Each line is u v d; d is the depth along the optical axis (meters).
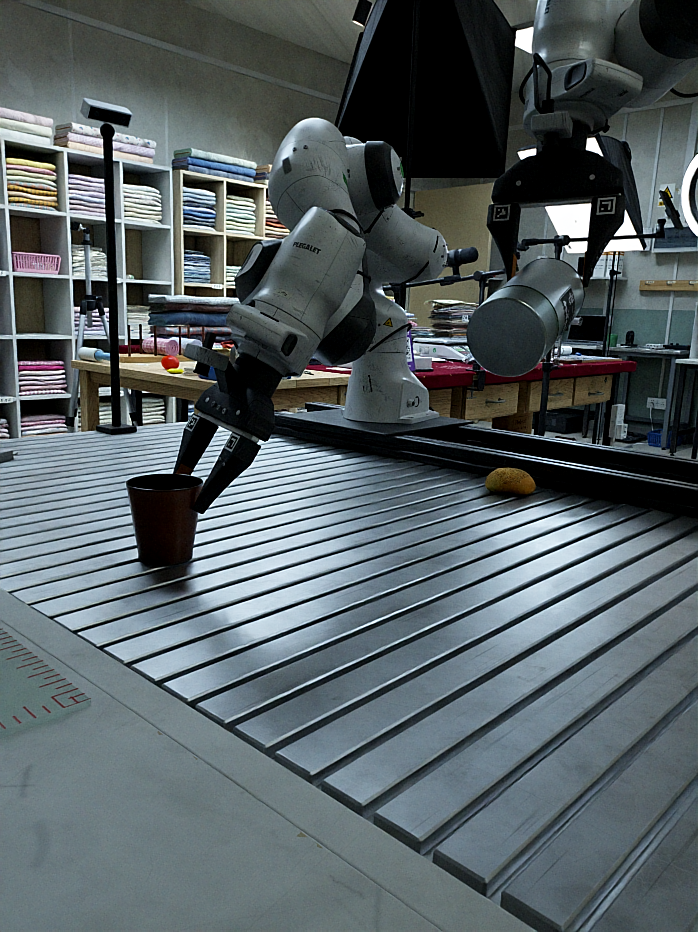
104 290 4.972
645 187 6.278
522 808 0.441
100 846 0.210
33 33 4.541
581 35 0.827
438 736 0.511
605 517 1.079
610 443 4.138
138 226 4.935
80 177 4.557
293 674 0.588
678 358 5.855
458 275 2.524
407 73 2.080
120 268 4.811
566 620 0.712
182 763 0.248
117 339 1.577
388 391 1.562
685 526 1.049
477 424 6.939
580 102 0.819
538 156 0.852
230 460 0.792
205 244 5.443
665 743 0.515
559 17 0.832
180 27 5.198
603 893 0.391
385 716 0.533
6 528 0.936
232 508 1.052
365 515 1.047
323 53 6.093
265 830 0.218
